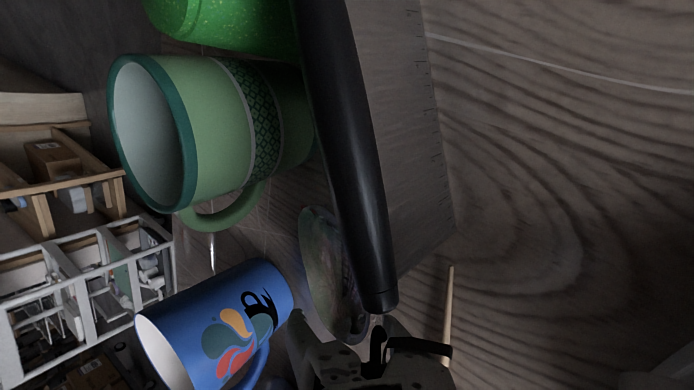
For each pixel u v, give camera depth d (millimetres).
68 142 2379
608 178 173
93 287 3930
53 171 2252
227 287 315
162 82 183
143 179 241
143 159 247
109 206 2189
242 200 291
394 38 182
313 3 133
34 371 1746
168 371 328
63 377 4559
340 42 136
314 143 270
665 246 167
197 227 260
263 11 182
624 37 156
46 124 2489
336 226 276
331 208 292
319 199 298
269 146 231
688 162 155
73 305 1871
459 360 255
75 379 3418
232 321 298
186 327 276
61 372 4592
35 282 1964
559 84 174
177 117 183
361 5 163
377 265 152
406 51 190
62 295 1978
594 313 193
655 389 142
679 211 161
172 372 328
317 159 287
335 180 146
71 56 2517
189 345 270
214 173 206
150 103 245
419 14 201
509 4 178
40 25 2631
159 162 253
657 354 182
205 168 199
